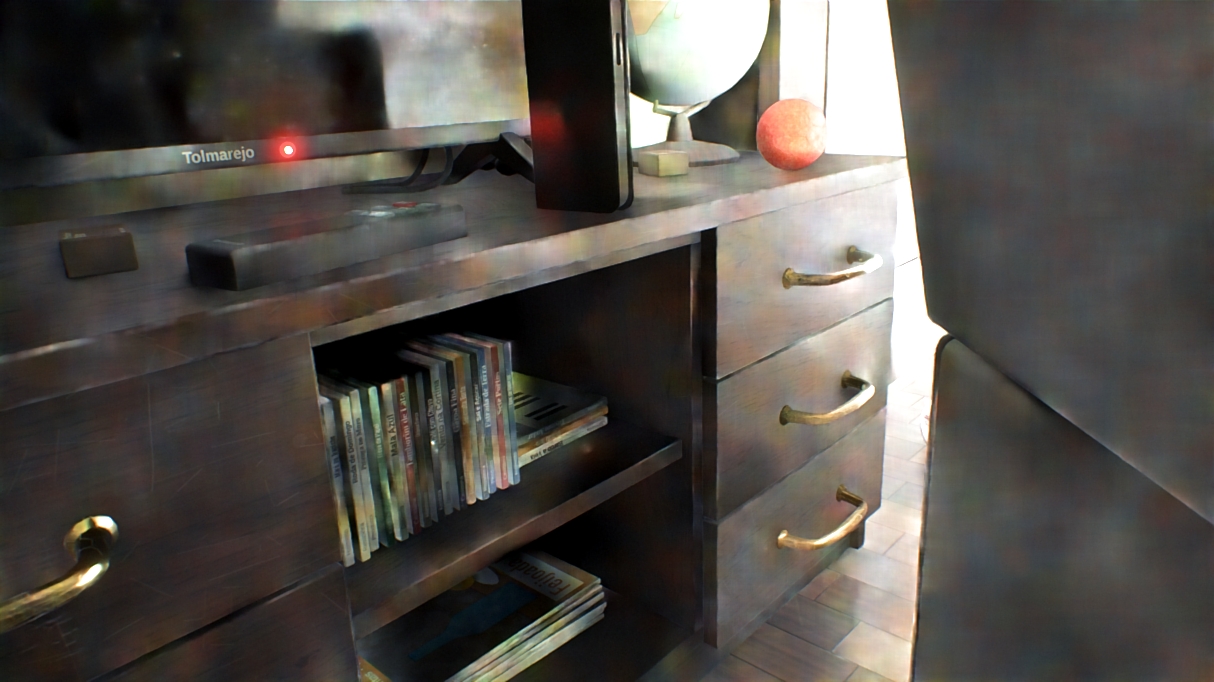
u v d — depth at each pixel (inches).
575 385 32.84
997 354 11.46
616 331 30.57
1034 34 8.50
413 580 21.77
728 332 28.42
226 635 16.62
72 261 17.85
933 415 14.70
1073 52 7.88
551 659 30.45
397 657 28.50
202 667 16.36
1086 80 7.77
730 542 30.90
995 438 12.40
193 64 21.53
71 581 12.90
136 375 14.15
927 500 15.14
